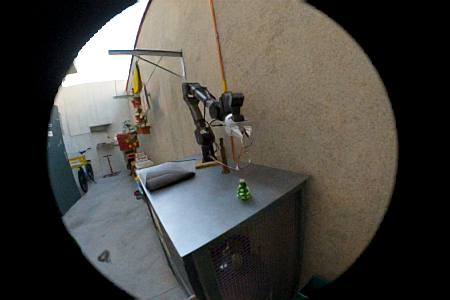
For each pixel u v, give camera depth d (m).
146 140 3.262
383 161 0.315
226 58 0.676
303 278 0.604
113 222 1.876
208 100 0.651
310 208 0.519
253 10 0.491
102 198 2.705
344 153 0.394
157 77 1.588
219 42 0.684
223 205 0.391
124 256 1.282
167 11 1.047
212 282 0.304
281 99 0.514
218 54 0.680
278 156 0.583
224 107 0.557
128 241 1.496
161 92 1.584
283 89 0.497
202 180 0.582
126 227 1.751
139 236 1.571
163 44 1.250
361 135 0.349
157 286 0.972
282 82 0.493
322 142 0.438
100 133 4.312
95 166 4.301
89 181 3.978
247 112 0.658
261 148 0.644
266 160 0.638
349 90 0.345
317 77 0.401
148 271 1.113
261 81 0.560
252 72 0.582
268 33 0.478
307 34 0.383
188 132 1.243
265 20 0.470
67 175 2.520
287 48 0.444
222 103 0.568
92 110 4.119
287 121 0.517
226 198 0.424
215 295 0.314
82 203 2.542
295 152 0.521
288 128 0.520
